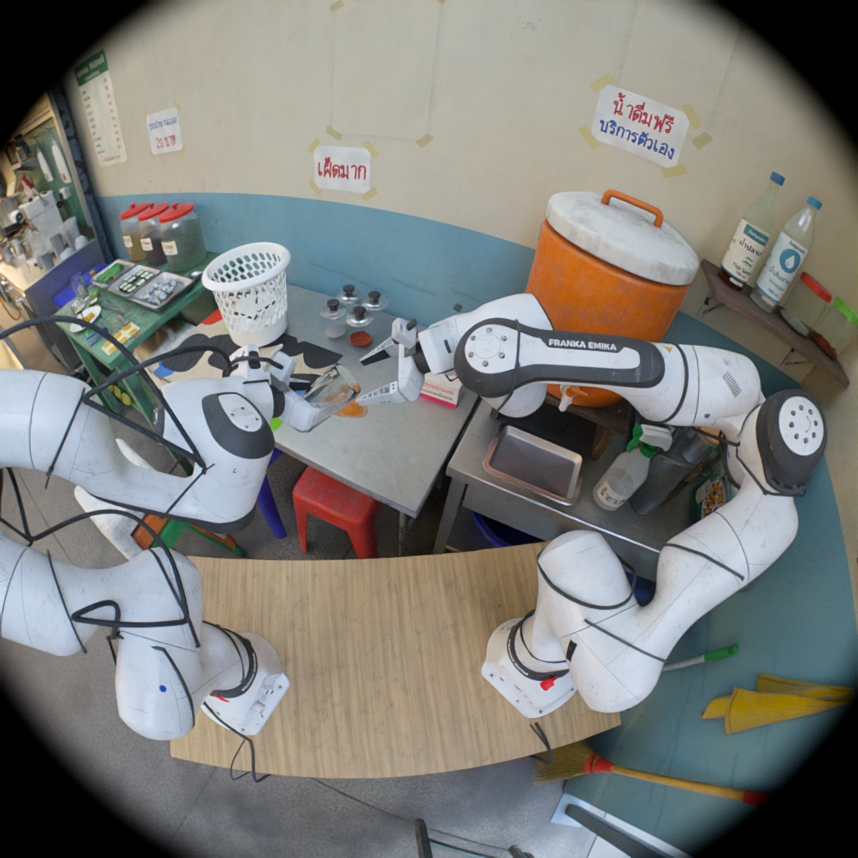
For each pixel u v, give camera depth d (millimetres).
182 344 1114
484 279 1063
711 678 643
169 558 359
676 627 322
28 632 185
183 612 332
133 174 1247
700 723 570
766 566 305
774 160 444
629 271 531
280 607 677
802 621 452
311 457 897
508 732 550
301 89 776
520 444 894
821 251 499
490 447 856
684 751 549
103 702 845
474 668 637
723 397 379
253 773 435
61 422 249
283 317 1114
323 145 912
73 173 1186
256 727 500
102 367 1684
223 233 1340
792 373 742
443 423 996
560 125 653
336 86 748
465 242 1000
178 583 347
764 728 385
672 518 794
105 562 1243
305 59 693
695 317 828
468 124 738
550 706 578
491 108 685
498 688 604
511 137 725
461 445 884
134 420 1764
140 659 269
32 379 233
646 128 563
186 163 1111
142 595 307
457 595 734
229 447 388
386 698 586
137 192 1335
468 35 548
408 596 725
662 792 506
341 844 709
